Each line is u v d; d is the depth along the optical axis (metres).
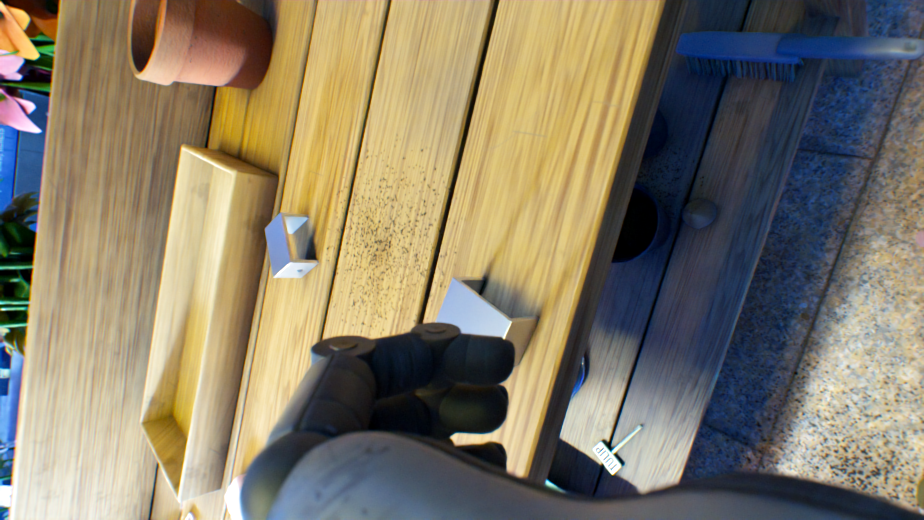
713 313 0.704
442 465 0.066
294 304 0.418
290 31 0.443
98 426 0.564
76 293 0.512
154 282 0.563
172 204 0.554
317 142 0.404
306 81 0.420
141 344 0.572
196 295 0.553
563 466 0.856
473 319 0.248
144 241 0.544
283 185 0.443
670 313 0.745
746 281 0.678
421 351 0.131
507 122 0.271
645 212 0.773
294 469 0.074
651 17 0.218
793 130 0.648
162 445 0.533
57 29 0.452
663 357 0.749
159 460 0.513
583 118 0.239
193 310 0.557
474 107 0.288
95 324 0.532
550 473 0.873
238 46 0.438
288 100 0.440
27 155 1.630
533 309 0.254
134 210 0.528
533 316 0.251
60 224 0.485
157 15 0.459
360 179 0.362
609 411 0.803
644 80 0.224
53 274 0.493
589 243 0.234
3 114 0.561
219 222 0.518
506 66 0.273
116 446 0.585
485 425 0.140
